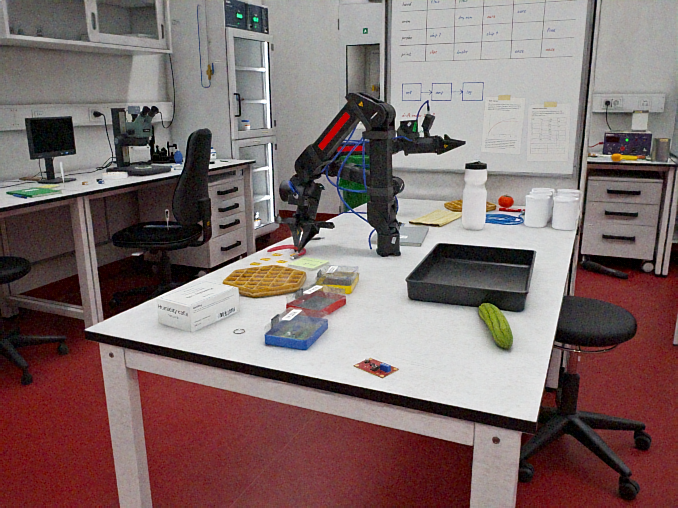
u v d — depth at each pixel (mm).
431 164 2359
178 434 2072
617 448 1959
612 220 3883
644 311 3207
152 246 3050
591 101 2123
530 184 2235
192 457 1937
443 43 2228
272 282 1272
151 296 3186
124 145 3352
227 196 3863
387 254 1542
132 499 1134
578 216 2038
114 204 3788
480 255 1467
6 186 2882
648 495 1724
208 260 3757
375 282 1329
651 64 4153
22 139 3215
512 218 2003
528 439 2019
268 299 1223
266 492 1761
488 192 2308
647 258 3849
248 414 2201
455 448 1973
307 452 1960
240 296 1244
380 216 1512
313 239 1716
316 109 5312
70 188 2824
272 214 4788
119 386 1070
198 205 3122
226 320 1109
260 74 4539
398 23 2280
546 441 1841
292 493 1755
